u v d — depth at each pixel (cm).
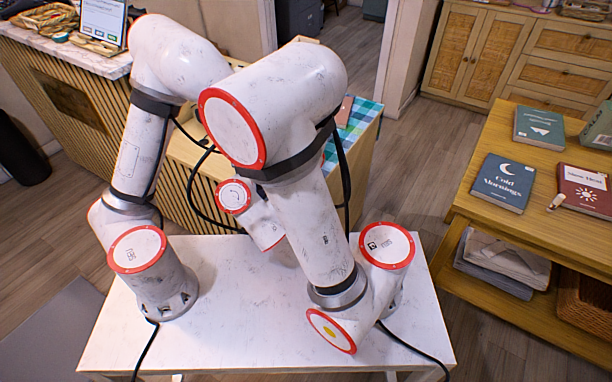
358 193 168.8
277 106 37.7
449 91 266.3
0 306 160.8
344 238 53.6
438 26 239.5
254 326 76.9
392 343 74.0
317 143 43.8
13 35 122.8
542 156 113.6
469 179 106.4
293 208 46.1
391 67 237.3
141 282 66.5
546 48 214.1
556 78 221.6
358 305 56.7
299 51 42.5
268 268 87.2
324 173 114.6
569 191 99.9
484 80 256.2
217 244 92.6
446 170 223.1
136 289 68.8
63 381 137.2
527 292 130.2
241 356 72.4
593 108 220.4
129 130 66.3
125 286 84.1
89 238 187.9
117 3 105.5
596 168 109.3
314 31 368.9
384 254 65.7
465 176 107.4
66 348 146.3
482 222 97.8
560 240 90.0
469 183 105.2
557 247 89.4
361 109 141.3
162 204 175.9
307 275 55.6
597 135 113.0
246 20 280.9
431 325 76.6
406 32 216.2
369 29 388.7
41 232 191.1
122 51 109.7
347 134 129.5
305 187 44.9
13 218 198.5
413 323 77.0
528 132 118.9
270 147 38.2
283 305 80.3
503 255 130.9
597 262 85.8
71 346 146.8
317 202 46.8
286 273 86.2
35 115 221.0
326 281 53.9
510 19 214.0
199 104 40.9
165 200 169.2
